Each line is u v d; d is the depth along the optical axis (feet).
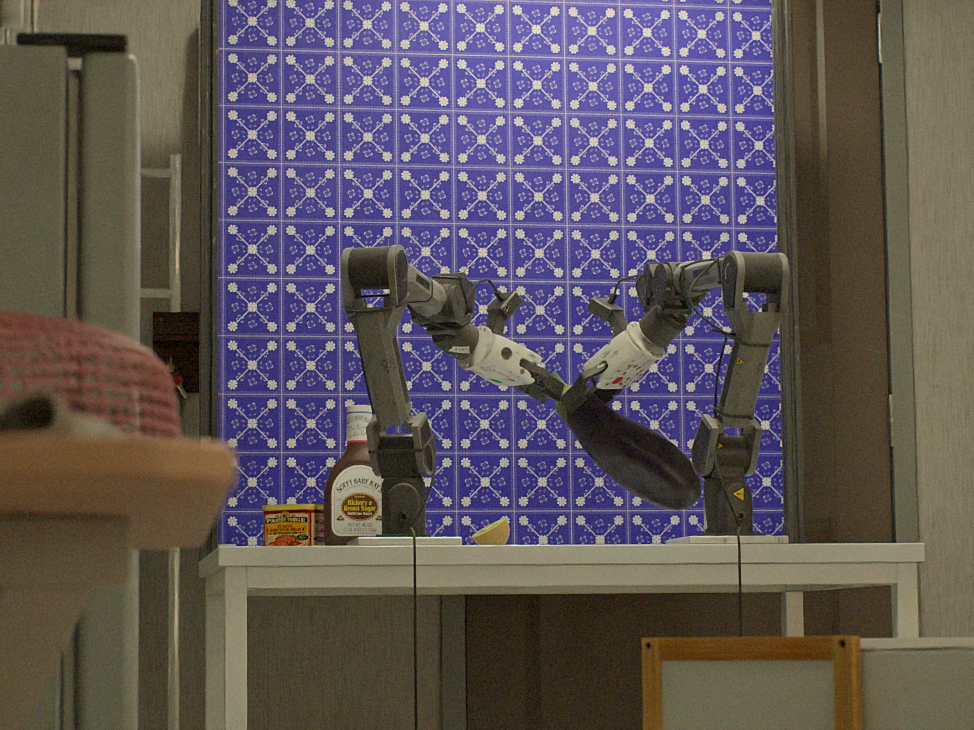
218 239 13.585
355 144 13.765
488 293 13.788
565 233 13.896
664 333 12.672
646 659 8.267
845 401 15.452
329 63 13.793
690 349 13.934
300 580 11.370
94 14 15.090
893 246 15.566
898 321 15.515
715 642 8.022
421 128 13.834
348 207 13.718
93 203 7.239
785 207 14.014
